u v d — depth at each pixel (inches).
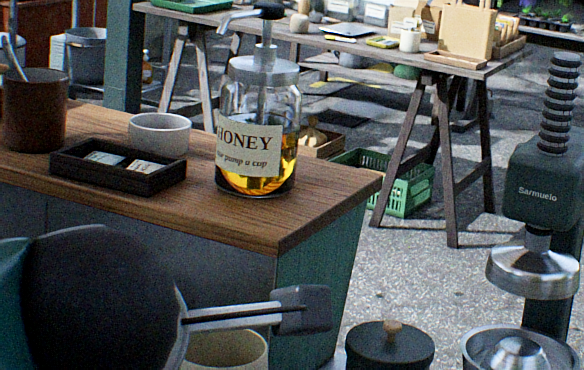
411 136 228.92
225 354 45.92
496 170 212.58
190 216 47.55
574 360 40.07
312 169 55.84
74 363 15.11
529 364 39.17
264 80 49.20
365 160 193.69
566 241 41.80
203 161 54.97
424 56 162.45
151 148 54.21
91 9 239.30
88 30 209.18
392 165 170.64
